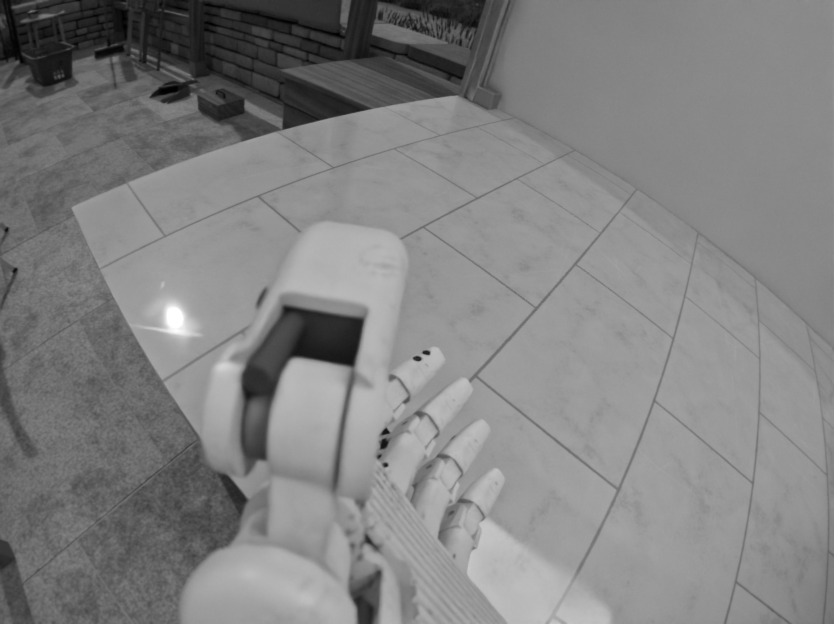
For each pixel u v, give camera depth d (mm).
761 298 518
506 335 328
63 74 2234
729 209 549
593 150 671
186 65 2587
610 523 231
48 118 1725
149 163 1569
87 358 902
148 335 248
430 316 323
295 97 1251
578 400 298
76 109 1845
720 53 435
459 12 7701
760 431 318
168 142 1721
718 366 370
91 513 657
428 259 370
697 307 437
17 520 569
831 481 289
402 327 309
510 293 364
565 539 220
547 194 525
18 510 584
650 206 613
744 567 215
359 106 1091
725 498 257
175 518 723
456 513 141
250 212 361
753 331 441
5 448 657
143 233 312
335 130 517
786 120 415
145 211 331
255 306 290
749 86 431
